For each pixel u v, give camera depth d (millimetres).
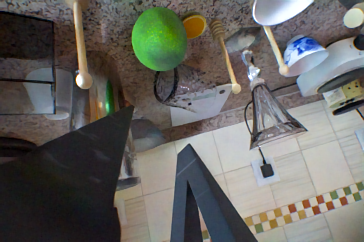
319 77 472
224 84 479
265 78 527
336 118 708
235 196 654
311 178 659
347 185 648
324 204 635
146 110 517
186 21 246
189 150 103
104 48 273
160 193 666
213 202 78
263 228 625
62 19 214
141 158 699
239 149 693
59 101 286
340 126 700
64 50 256
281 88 618
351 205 631
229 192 658
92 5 209
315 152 680
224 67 414
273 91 625
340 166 664
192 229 87
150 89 418
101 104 241
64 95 289
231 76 258
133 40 213
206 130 702
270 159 671
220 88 465
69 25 224
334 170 662
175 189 99
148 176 682
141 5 226
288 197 646
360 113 682
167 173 682
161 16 190
